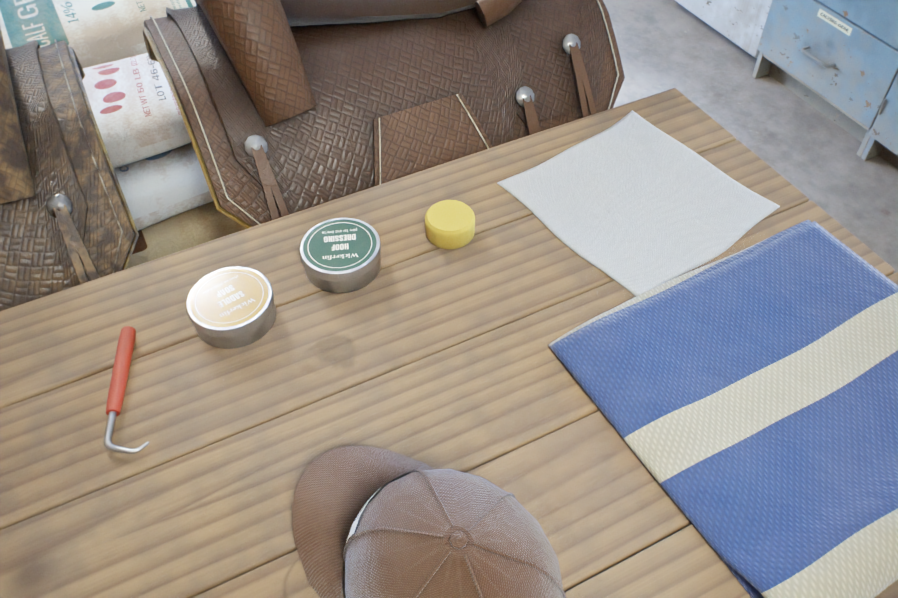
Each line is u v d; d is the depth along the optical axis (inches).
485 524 24.31
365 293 36.27
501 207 40.01
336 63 43.69
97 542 28.40
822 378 32.36
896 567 26.61
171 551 28.15
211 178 41.92
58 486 29.92
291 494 29.59
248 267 37.45
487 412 31.89
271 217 42.66
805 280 35.73
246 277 35.06
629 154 42.65
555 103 48.16
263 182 42.10
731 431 30.73
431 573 23.29
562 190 40.77
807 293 35.30
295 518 27.98
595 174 41.58
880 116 89.62
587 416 31.77
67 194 39.39
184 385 32.98
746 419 31.11
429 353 33.99
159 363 33.76
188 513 29.12
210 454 30.77
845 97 93.11
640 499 29.28
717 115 101.02
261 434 31.34
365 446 29.92
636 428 30.90
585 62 48.45
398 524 24.26
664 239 38.29
